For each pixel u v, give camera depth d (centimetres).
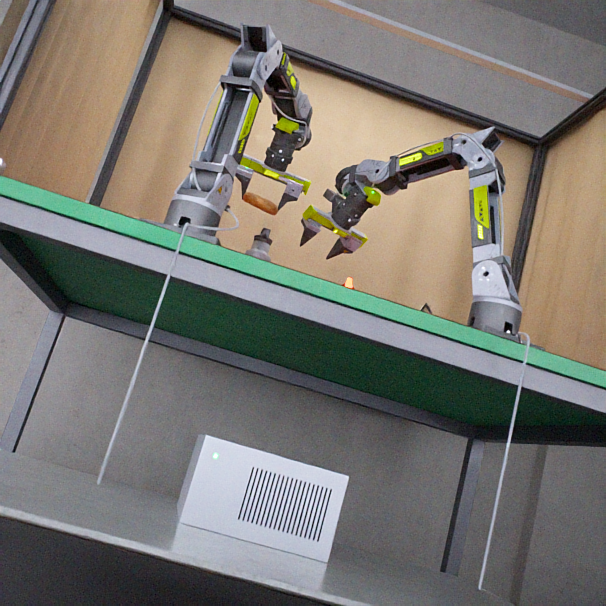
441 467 247.0
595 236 196.2
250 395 241.4
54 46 138.8
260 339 171.4
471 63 283.6
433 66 280.4
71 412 230.8
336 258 224.8
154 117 223.4
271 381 243.6
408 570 180.3
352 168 159.6
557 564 239.4
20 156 141.2
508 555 244.3
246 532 144.7
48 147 158.3
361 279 225.7
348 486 240.4
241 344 188.3
